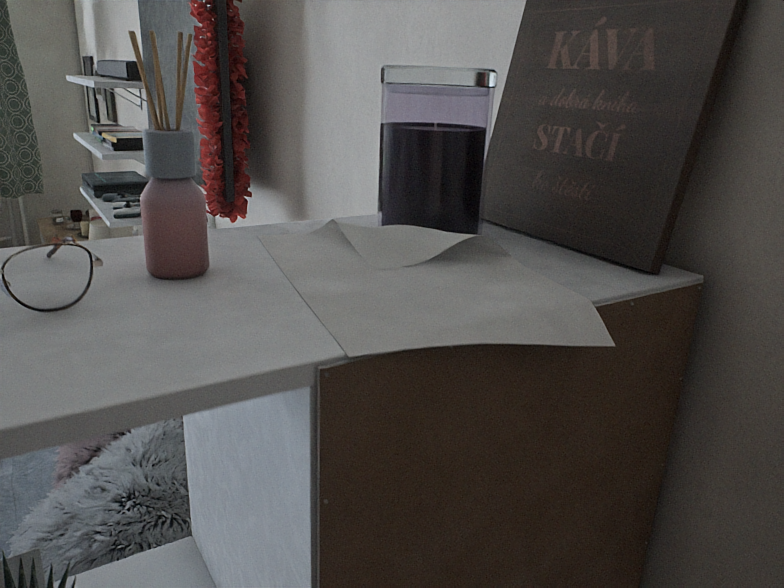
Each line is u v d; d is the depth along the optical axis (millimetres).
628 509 610
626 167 579
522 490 509
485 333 420
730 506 595
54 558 1353
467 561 498
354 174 1121
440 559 479
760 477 566
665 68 554
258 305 450
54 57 3687
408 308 454
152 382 335
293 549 441
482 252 591
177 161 471
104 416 311
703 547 627
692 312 565
